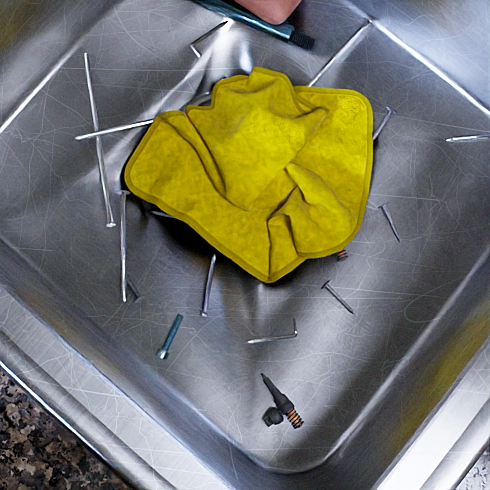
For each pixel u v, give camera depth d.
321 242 0.665
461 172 0.701
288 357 0.668
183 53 0.721
